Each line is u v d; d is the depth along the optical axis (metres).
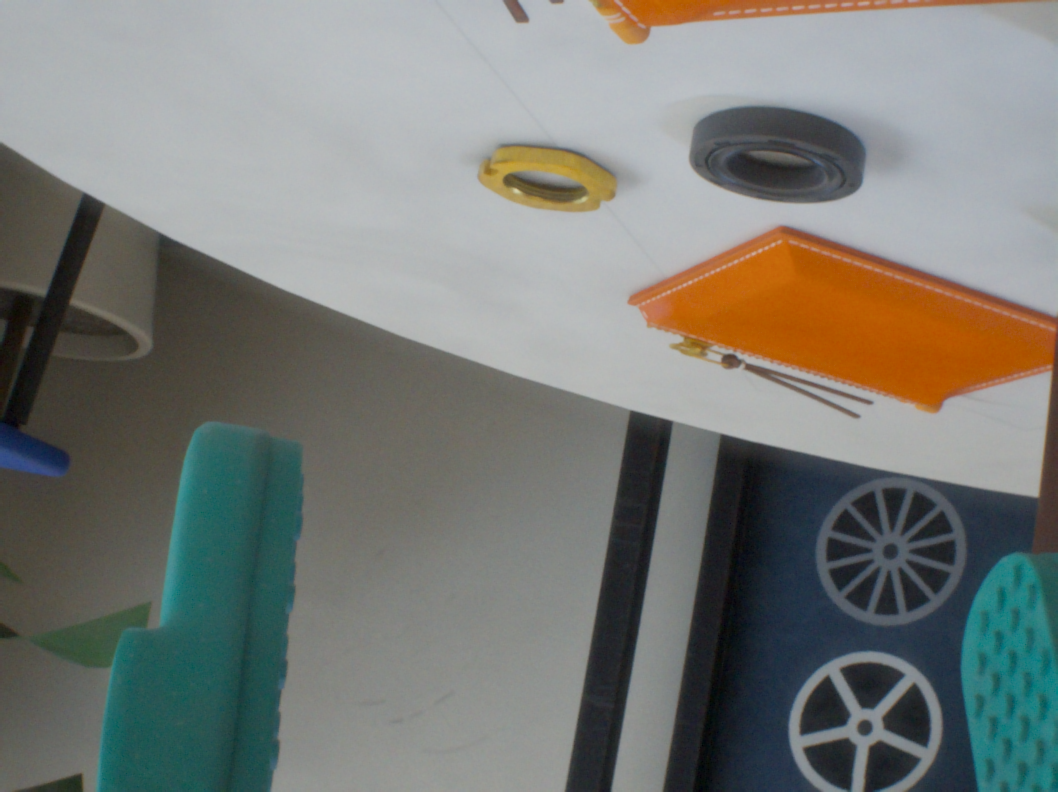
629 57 0.357
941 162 0.379
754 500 1.762
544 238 0.474
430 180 0.446
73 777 1.876
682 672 1.738
